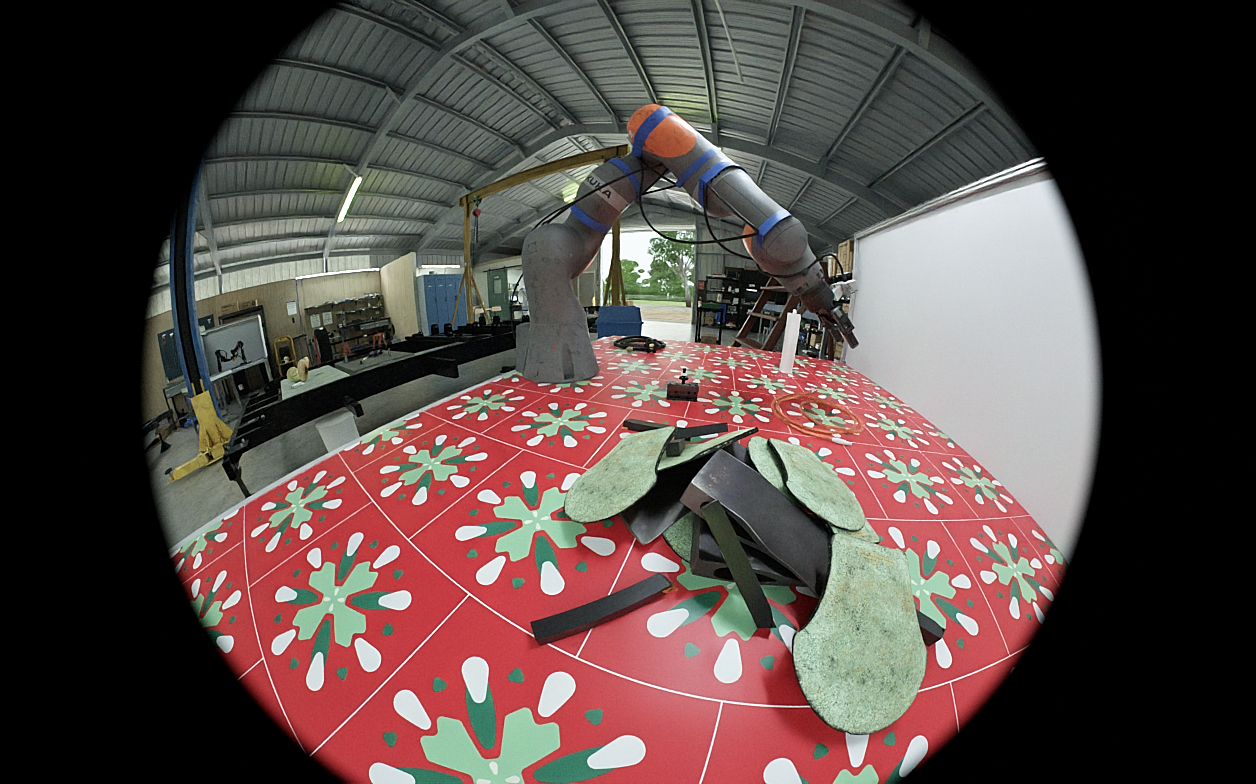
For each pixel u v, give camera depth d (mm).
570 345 694
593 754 62
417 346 2964
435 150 2975
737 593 176
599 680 113
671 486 290
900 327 599
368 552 171
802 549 171
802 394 609
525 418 497
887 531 194
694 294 9123
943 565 119
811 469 273
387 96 1373
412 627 120
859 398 607
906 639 68
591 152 3139
